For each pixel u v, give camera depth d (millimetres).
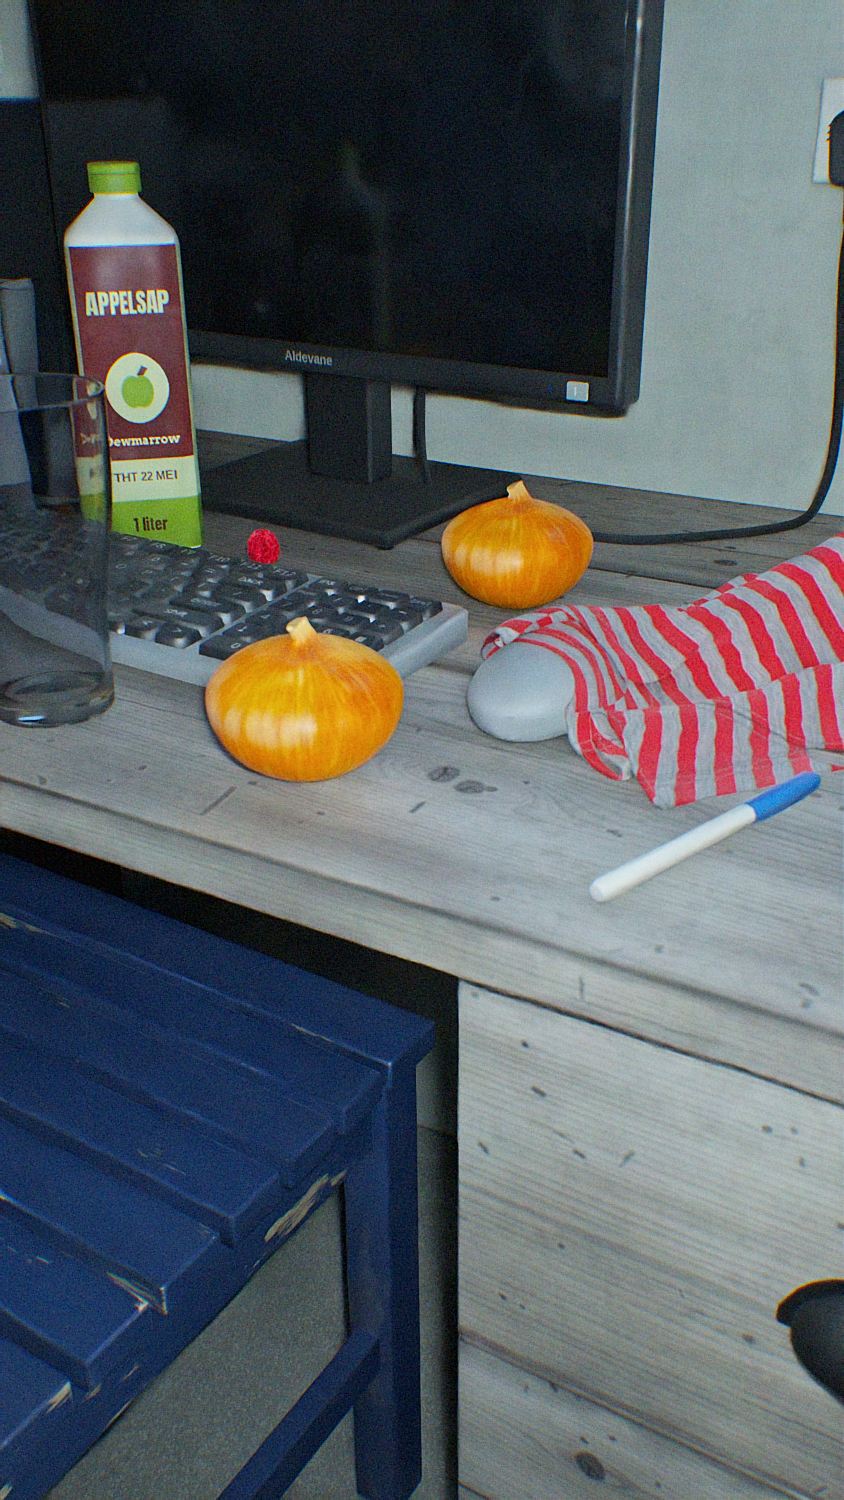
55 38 999
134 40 961
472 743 671
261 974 997
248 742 596
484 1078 589
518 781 635
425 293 905
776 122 943
